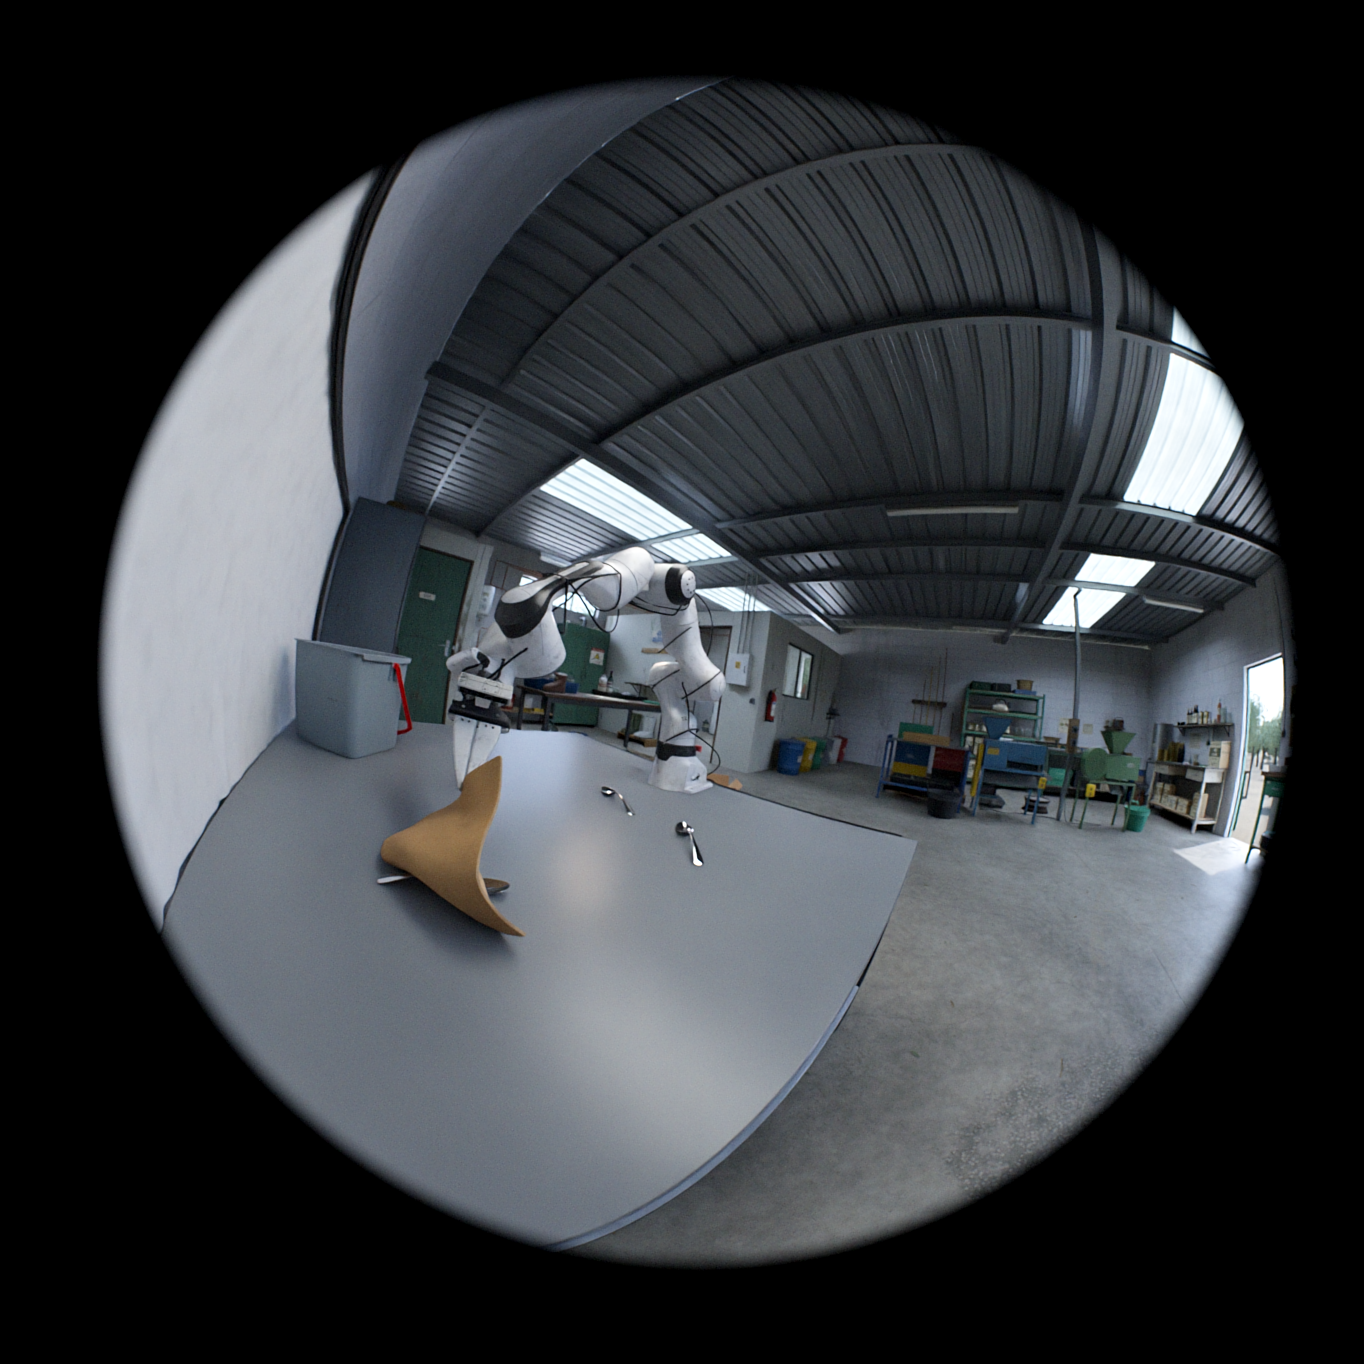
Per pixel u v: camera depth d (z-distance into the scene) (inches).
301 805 12.53
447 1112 2.31
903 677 263.41
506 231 22.29
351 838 12.79
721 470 118.55
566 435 93.90
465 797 15.82
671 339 61.67
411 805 19.95
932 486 95.27
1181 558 43.93
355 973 5.31
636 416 92.00
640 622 258.96
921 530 124.52
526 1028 6.81
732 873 21.79
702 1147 3.34
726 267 39.39
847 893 19.51
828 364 61.27
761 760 197.88
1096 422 31.09
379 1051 3.03
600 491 143.82
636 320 55.52
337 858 10.55
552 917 13.67
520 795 28.90
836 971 11.81
